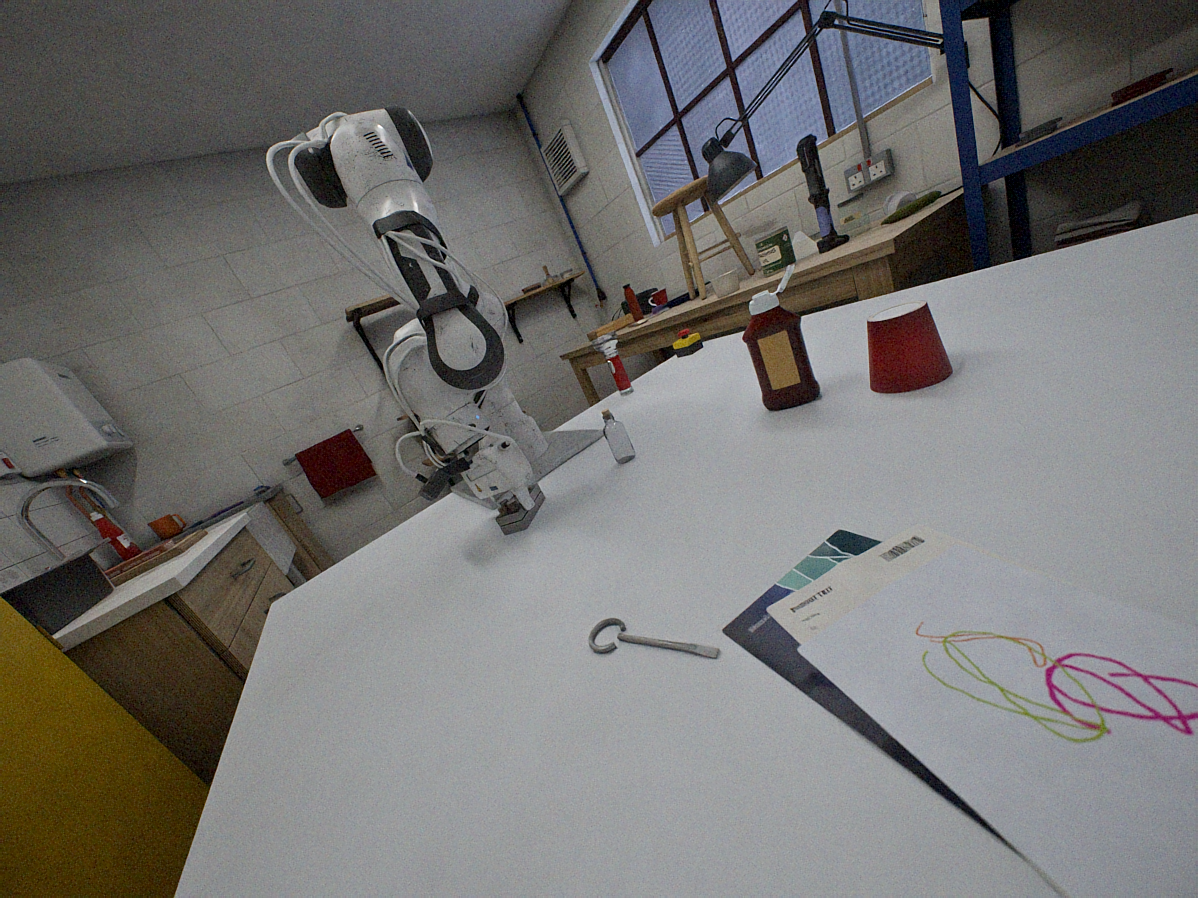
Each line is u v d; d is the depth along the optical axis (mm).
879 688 240
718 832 213
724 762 241
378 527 2494
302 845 312
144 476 1961
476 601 526
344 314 2367
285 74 1806
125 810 604
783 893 185
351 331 2388
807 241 1550
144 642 744
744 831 209
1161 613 218
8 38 1277
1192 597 219
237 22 1517
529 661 386
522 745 308
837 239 1370
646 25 2013
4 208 1726
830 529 374
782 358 620
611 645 353
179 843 648
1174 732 177
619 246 2757
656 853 216
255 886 299
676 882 203
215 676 797
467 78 2348
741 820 214
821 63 1621
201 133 1904
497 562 600
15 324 1749
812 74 1658
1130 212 1059
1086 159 1223
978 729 205
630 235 2639
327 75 1907
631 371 3342
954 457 391
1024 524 297
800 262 1442
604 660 348
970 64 1293
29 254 1763
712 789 231
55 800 533
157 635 753
